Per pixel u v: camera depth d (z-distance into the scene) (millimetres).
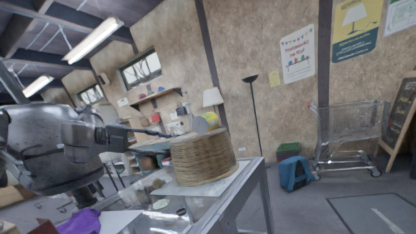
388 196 1719
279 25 2479
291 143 3008
